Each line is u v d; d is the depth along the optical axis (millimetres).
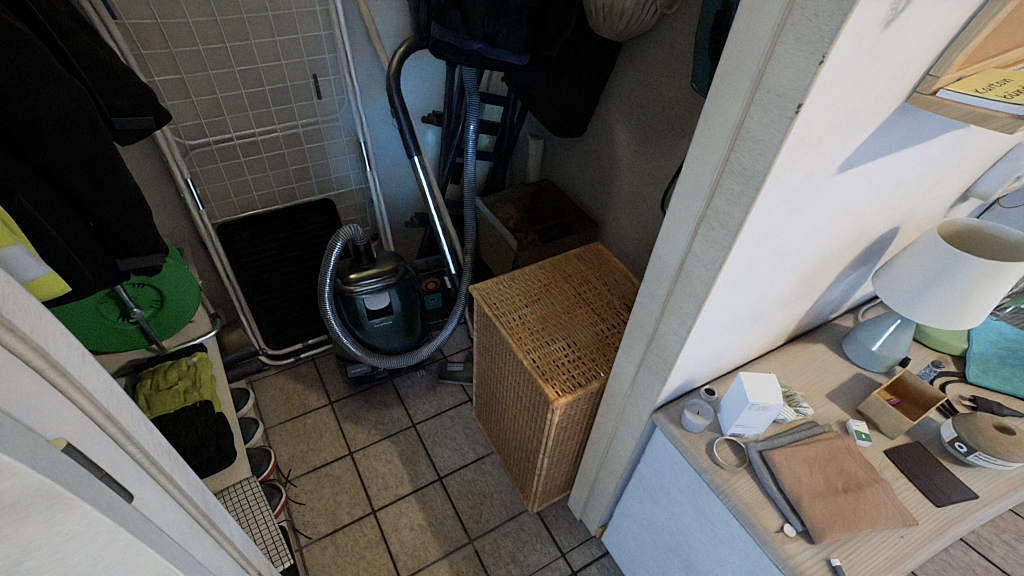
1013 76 645
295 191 1713
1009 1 585
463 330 1974
